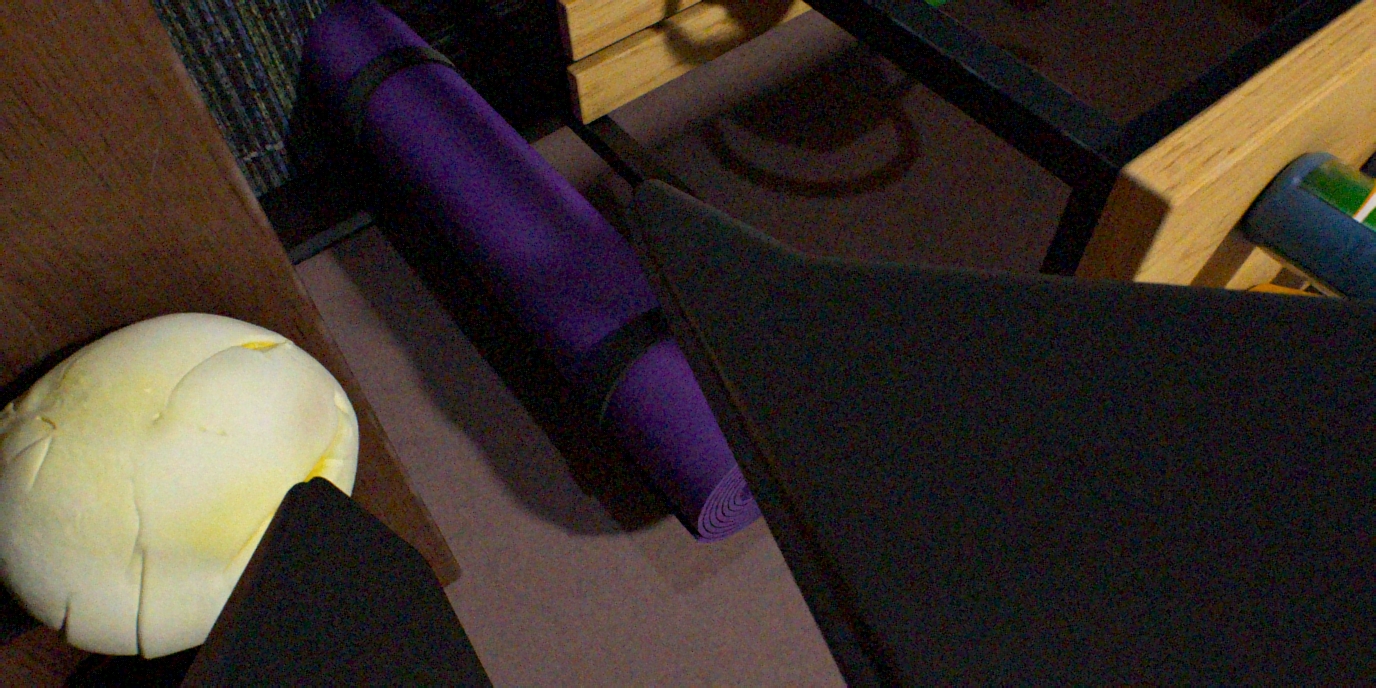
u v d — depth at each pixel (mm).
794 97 1067
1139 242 401
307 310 373
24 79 256
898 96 1065
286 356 313
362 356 874
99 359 285
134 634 285
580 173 1005
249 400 289
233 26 850
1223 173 390
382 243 954
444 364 867
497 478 799
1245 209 459
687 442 628
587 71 821
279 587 60
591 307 685
